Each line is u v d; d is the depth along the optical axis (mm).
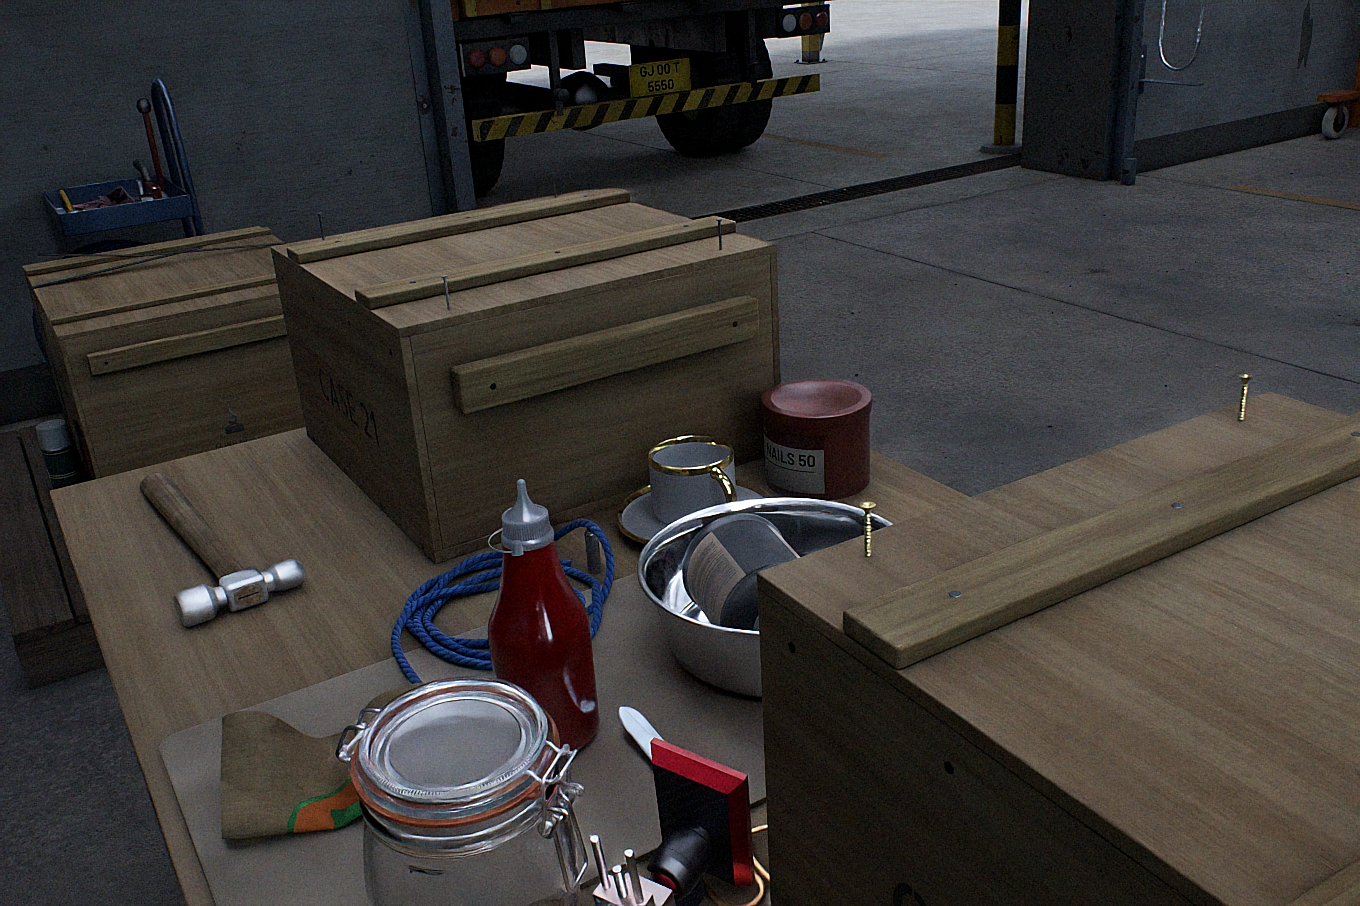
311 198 3899
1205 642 533
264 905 733
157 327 2434
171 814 823
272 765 813
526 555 799
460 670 955
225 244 2994
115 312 2468
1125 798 445
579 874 614
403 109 3965
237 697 947
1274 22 6108
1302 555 597
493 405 1085
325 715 910
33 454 3063
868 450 1216
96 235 3606
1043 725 487
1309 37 6287
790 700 617
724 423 1262
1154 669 517
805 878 653
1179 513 619
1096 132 5766
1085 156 5857
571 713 833
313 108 3817
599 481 1200
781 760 643
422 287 1113
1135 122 5802
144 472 1372
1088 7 5624
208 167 3710
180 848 791
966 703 503
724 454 1161
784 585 601
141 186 3364
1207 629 543
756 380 1268
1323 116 6558
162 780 857
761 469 1279
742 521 962
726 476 1105
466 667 958
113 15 3454
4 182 3441
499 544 1158
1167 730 479
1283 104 6348
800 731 616
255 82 3705
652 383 1198
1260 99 6237
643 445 1215
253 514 1252
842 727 579
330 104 3840
